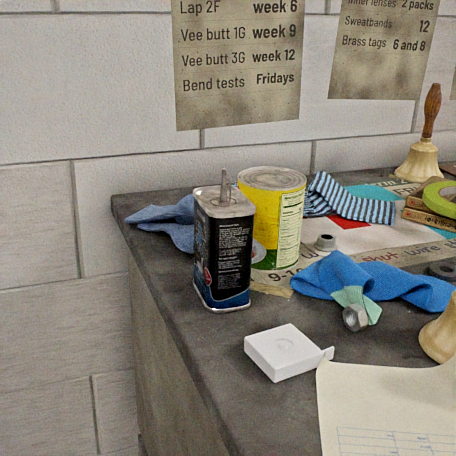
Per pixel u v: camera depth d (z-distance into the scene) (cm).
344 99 91.7
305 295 57.4
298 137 91.7
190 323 52.2
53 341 92.1
